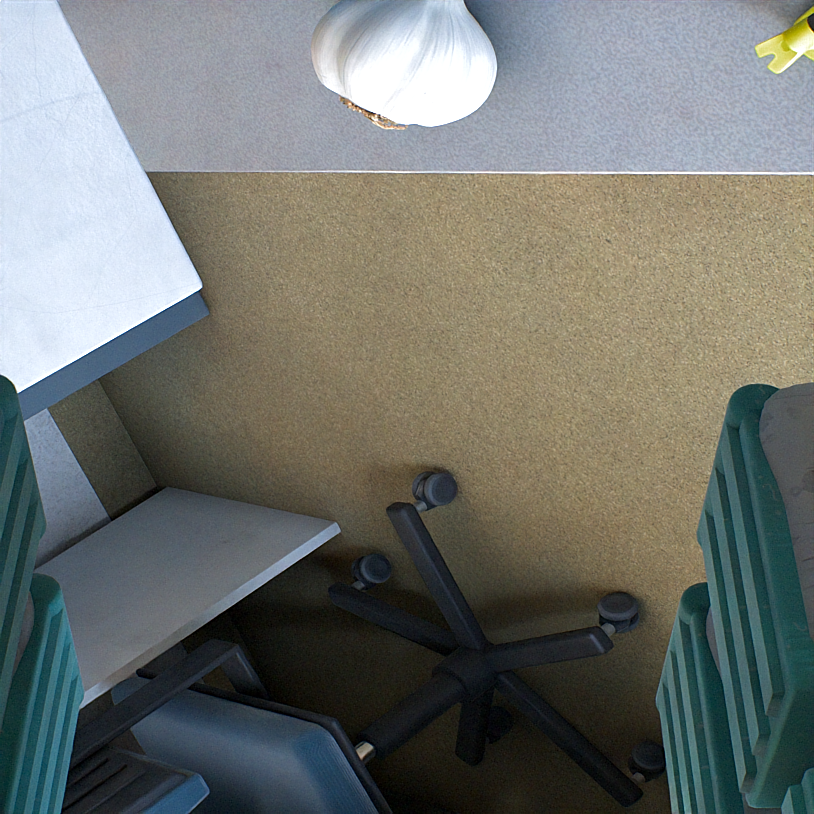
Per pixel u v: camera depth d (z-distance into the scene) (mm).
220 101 847
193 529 3138
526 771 3071
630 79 672
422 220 2390
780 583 131
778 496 136
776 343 2097
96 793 2278
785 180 1946
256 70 816
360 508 2924
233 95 838
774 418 140
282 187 2552
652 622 2580
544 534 2628
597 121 696
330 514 2998
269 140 840
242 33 807
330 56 683
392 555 2944
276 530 3038
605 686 2757
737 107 647
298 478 2998
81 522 3276
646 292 2190
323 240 2561
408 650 3094
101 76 900
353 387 2731
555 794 3052
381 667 3194
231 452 3095
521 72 707
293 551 2956
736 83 641
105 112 266
